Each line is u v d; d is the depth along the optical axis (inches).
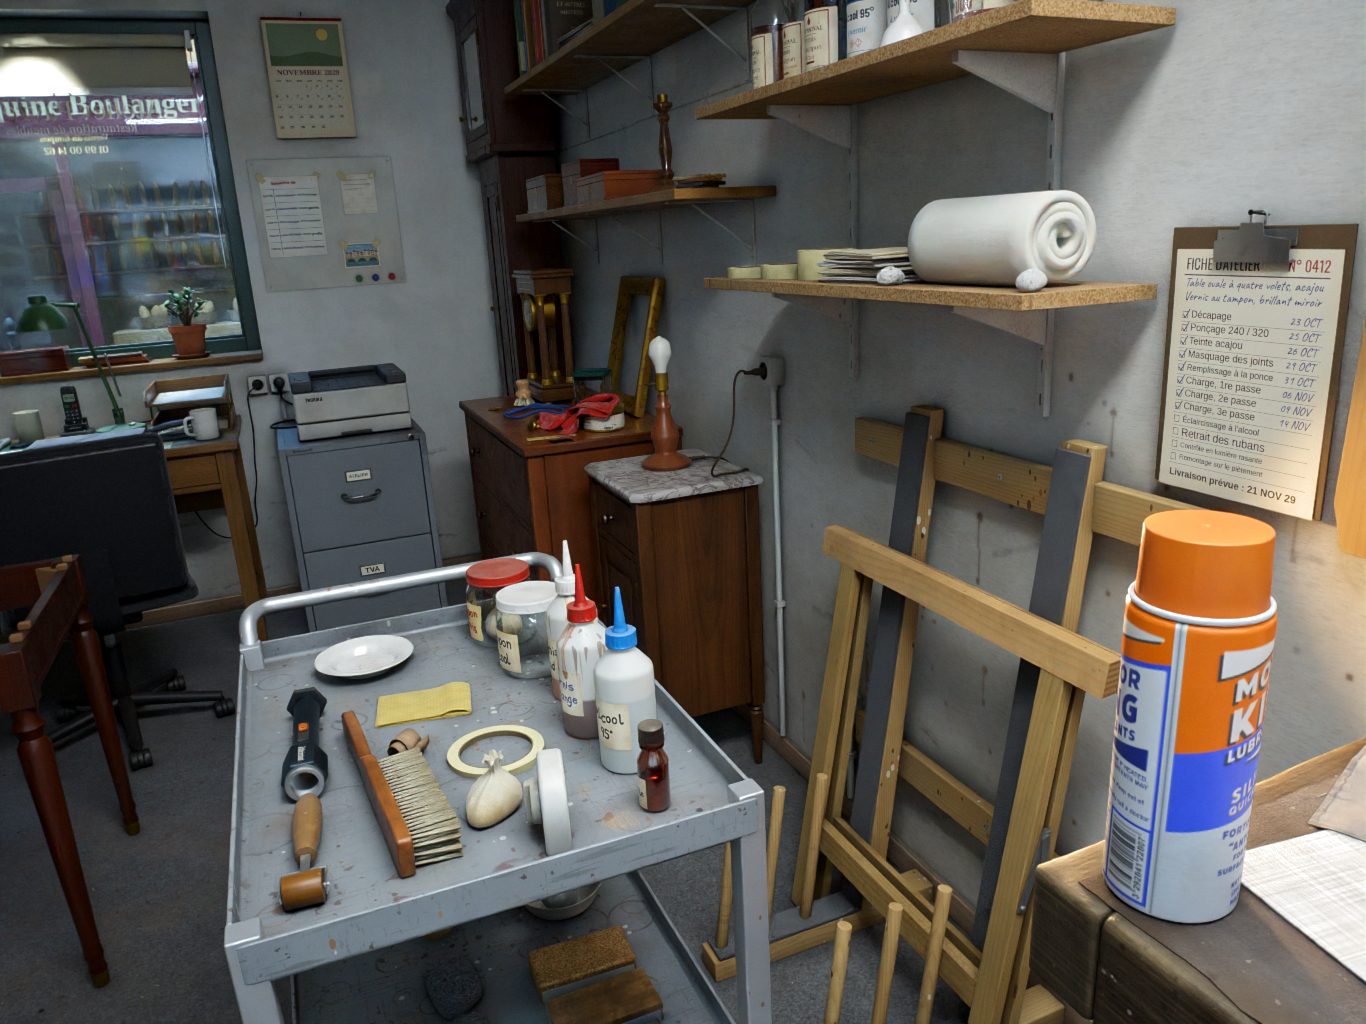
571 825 34.85
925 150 62.96
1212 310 44.66
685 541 87.42
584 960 45.20
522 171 130.96
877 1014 56.72
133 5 123.62
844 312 72.86
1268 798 28.13
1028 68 50.37
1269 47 40.69
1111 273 50.61
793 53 66.83
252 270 136.84
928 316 65.50
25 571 81.20
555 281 118.59
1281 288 41.35
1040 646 52.23
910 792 77.14
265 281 137.86
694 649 90.52
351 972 46.47
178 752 104.65
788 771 95.23
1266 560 20.97
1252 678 21.37
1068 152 51.94
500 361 147.77
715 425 101.24
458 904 30.29
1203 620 21.08
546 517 100.98
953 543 66.94
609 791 36.90
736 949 36.48
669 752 39.48
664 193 80.00
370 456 126.40
